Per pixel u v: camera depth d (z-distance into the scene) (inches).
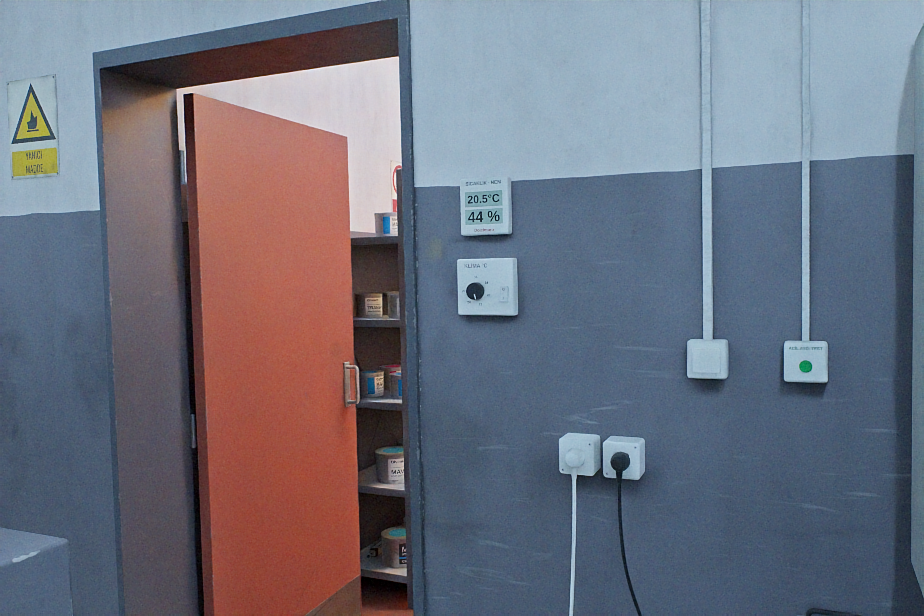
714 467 58.48
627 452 59.01
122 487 83.40
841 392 54.70
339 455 120.40
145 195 86.27
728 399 57.79
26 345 88.23
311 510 113.15
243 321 98.81
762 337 56.59
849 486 54.83
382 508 153.66
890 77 52.40
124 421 83.64
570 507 63.24
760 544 57.46
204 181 92.12
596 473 62.20
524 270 63.67
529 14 62.27
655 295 59.52
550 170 62.30
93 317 83.72
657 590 60.75
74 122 83.21
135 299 84.99
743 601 58.18
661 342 59.54
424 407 68.12
